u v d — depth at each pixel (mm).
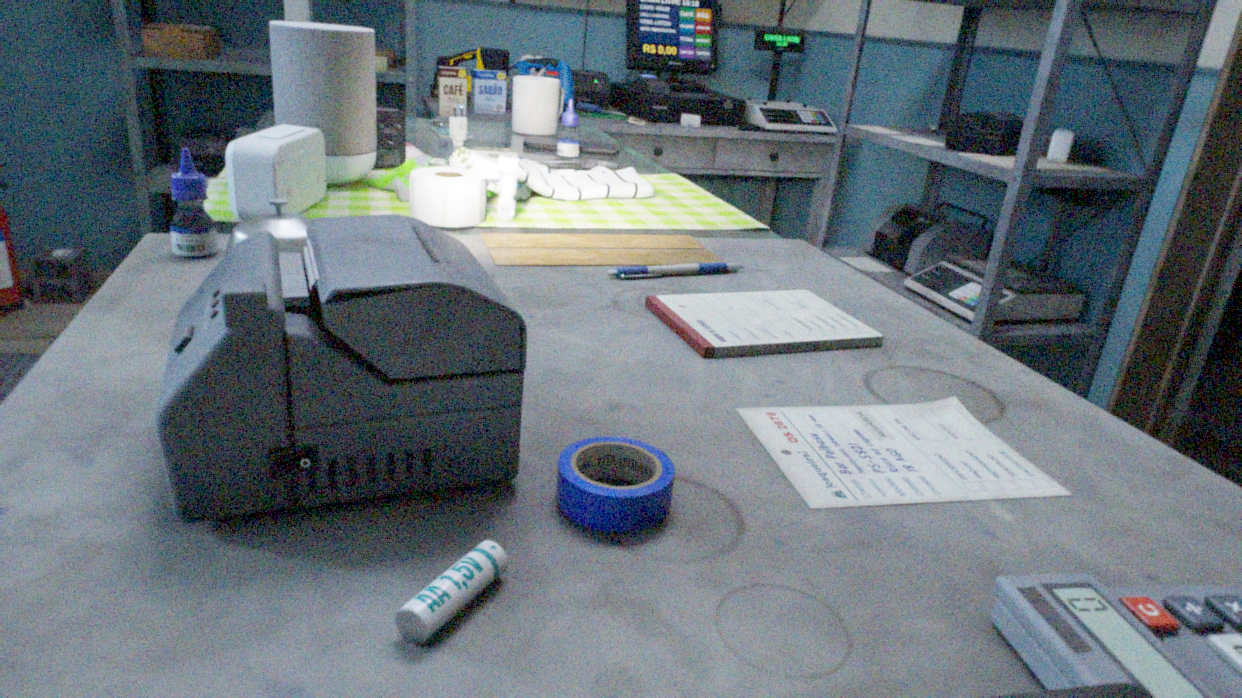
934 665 302
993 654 311
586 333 581
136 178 2692
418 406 352
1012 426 499
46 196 2997
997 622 321
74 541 325
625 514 358
